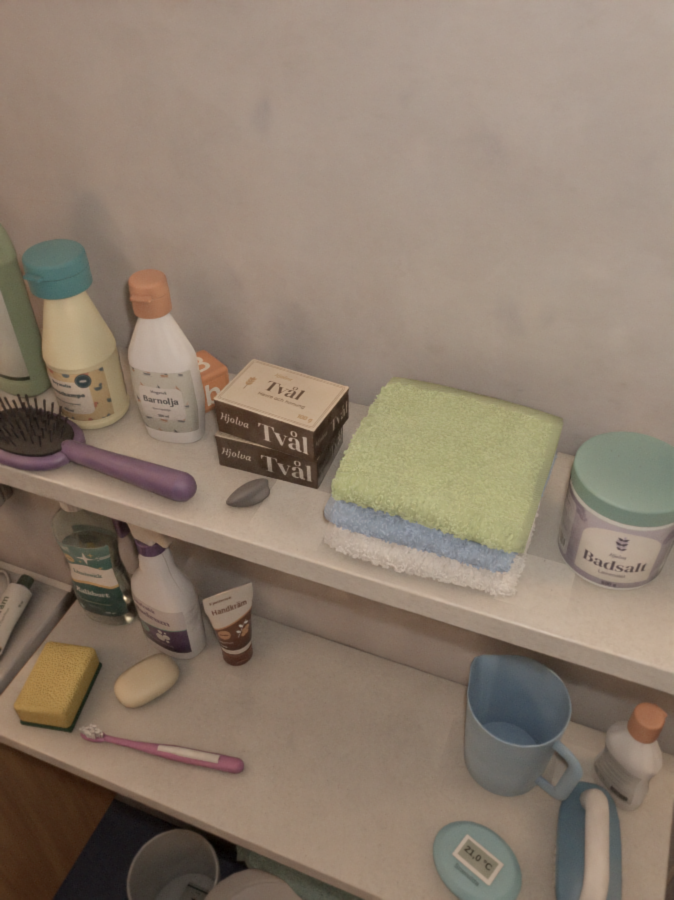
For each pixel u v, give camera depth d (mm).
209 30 561
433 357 667
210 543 627
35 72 638
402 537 561
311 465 630
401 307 647
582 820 795
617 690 852
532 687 858
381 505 553
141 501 639
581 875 757
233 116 596
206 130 613
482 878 767
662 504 512
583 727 910
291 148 595
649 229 532
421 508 543
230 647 950
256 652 991
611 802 808
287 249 654
